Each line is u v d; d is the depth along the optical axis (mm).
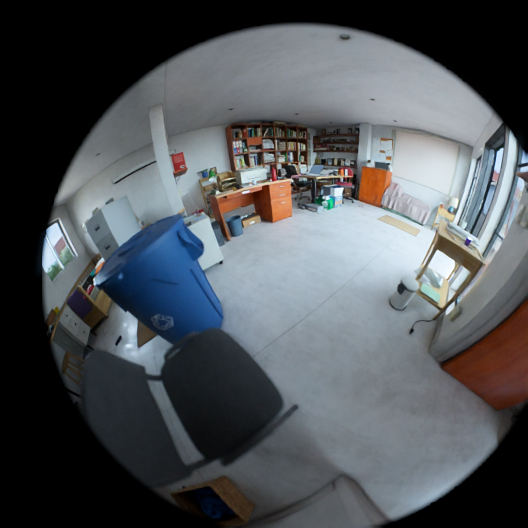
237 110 1442
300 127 2890
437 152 1580
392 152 2397
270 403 377
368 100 1078
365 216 2743
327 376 816
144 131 668
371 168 2833
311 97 1253
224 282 1457
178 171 1030
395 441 429
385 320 1079
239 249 1912
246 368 481
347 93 999
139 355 772
